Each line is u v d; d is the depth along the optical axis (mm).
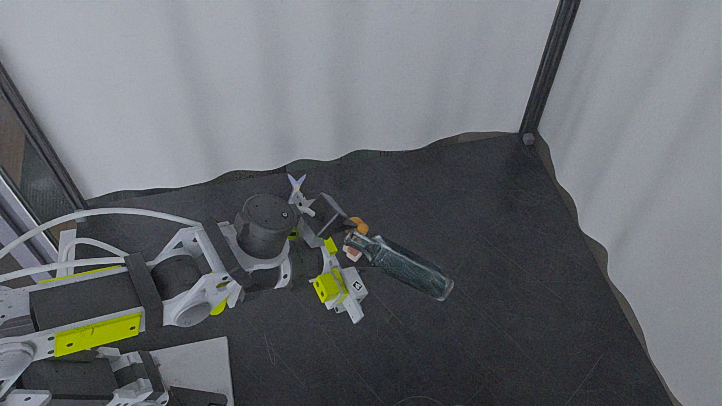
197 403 921
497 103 1235
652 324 987
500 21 1072
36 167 2359
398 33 1030
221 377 956
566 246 1123
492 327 1024
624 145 962
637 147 939
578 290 1067
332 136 1195
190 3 909
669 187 875
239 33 962
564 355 994
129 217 1163
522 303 1052
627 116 951
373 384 965
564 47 1146
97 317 606
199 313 672
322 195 747
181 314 654
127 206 1179
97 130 1065
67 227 2192
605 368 981
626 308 1099
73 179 1135
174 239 677
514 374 975
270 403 946
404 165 1243
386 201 1186
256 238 668
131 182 1184
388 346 1004
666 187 882
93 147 1095
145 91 1004
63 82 970
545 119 1258
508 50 1126
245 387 962
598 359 990
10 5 845
